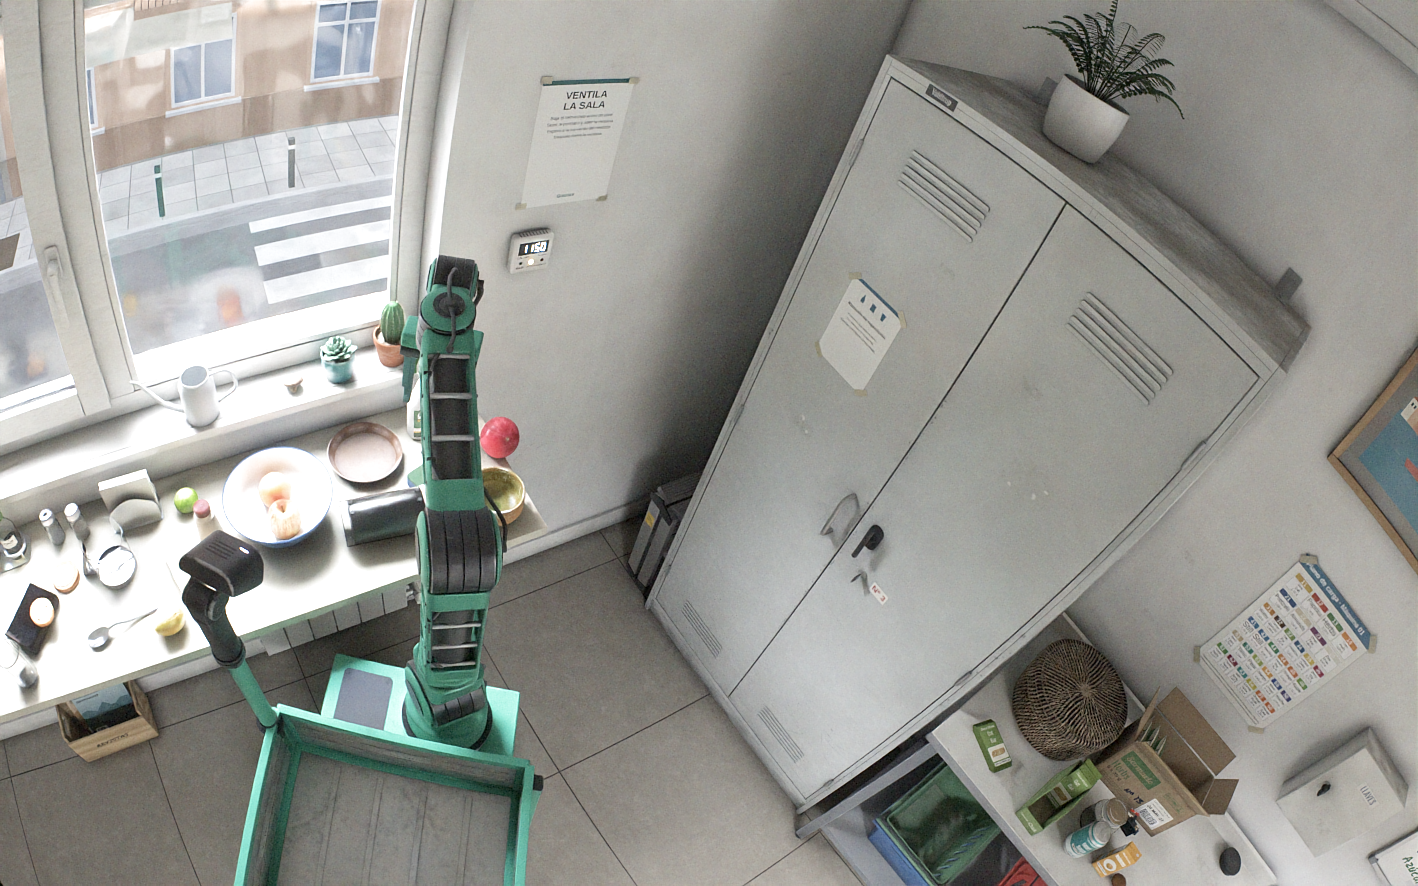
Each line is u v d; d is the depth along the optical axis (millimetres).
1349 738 1171
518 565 2524
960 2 1561
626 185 1625
